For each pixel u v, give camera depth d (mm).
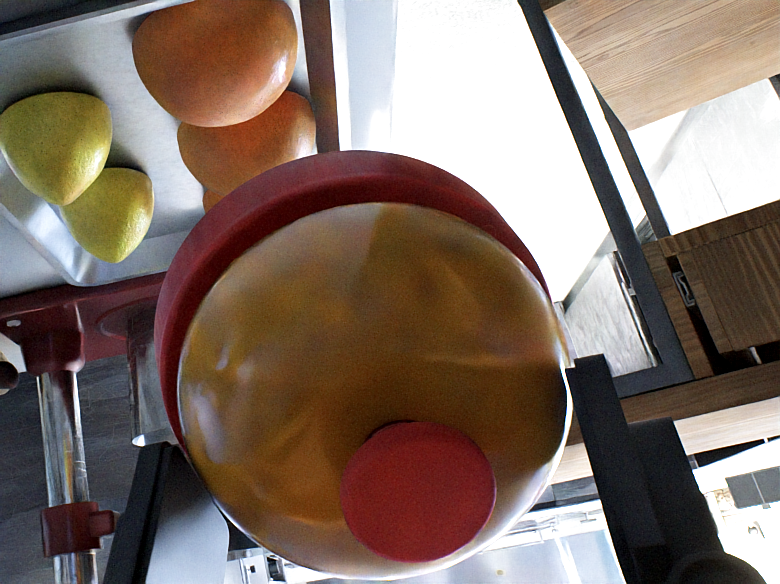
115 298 683
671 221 2849
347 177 175
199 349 166
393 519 147
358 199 175
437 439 142
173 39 382
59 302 676
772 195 2229
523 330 156
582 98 2453
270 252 165
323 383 152
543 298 165
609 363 3777
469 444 144
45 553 670
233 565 2307
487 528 163
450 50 2122
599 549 4469
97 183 512
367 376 152
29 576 1910
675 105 1458
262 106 404
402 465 143
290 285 157
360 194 175
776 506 4056
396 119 2393
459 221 167
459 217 170
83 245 524
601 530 4500
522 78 2299
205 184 485
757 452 2594
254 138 458
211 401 162
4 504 1982
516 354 154
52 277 668
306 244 162
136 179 520
